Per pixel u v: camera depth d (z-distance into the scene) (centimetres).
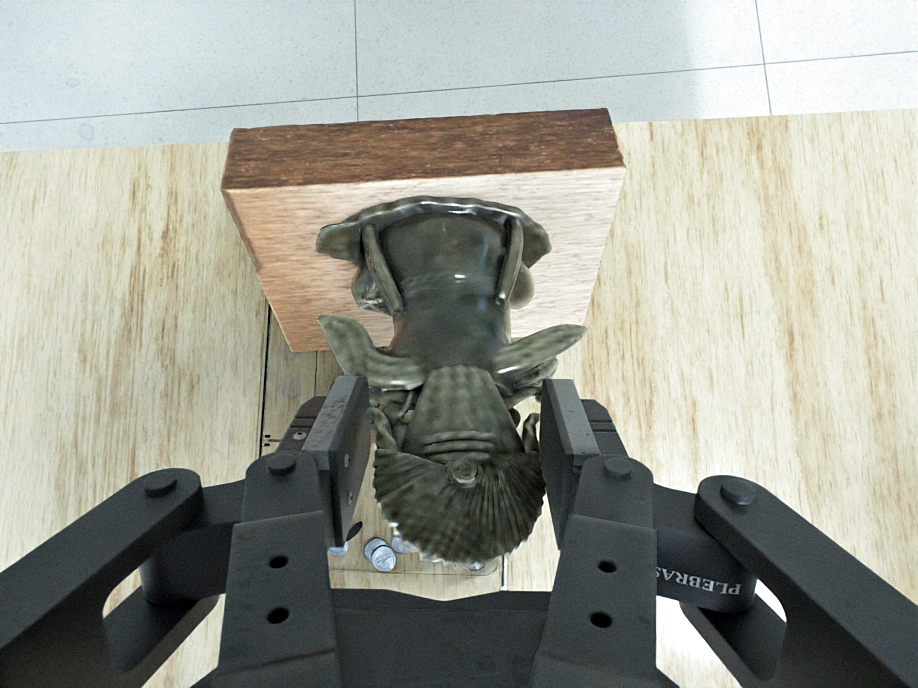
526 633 7.5
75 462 39.4
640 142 40.6
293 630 6.7
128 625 9.9
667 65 120.5
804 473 36.8
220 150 42.3
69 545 8.7
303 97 123.9
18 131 126.3
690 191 39.9
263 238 19.4
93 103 126.4
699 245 39.3
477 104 121.5
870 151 39.6
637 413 37.9
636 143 40.6
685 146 40.4
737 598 10.1
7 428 40.0
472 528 12.8
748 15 121.2
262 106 124.1
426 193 18.3
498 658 7.1
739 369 37.9
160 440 39.3
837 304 38.2
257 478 10.3
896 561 35.7
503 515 13.1
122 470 39.1
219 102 124.8
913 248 38.5
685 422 37.6
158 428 39.4
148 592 10.2
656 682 6.0
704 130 40.5
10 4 131.2
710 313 38.6
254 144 18.8
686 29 121.5
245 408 39.3
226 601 7.1
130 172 42.4
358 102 123.1
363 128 19.1
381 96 123.0
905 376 37.3
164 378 39.9
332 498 11.7
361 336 15.8
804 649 8.1
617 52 121.6
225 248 41.1
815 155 39.8
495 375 15.6
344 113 122.8
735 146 40.2
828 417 37.2
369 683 6.8
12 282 41.6
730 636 9.8
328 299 22.2
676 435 37.5
